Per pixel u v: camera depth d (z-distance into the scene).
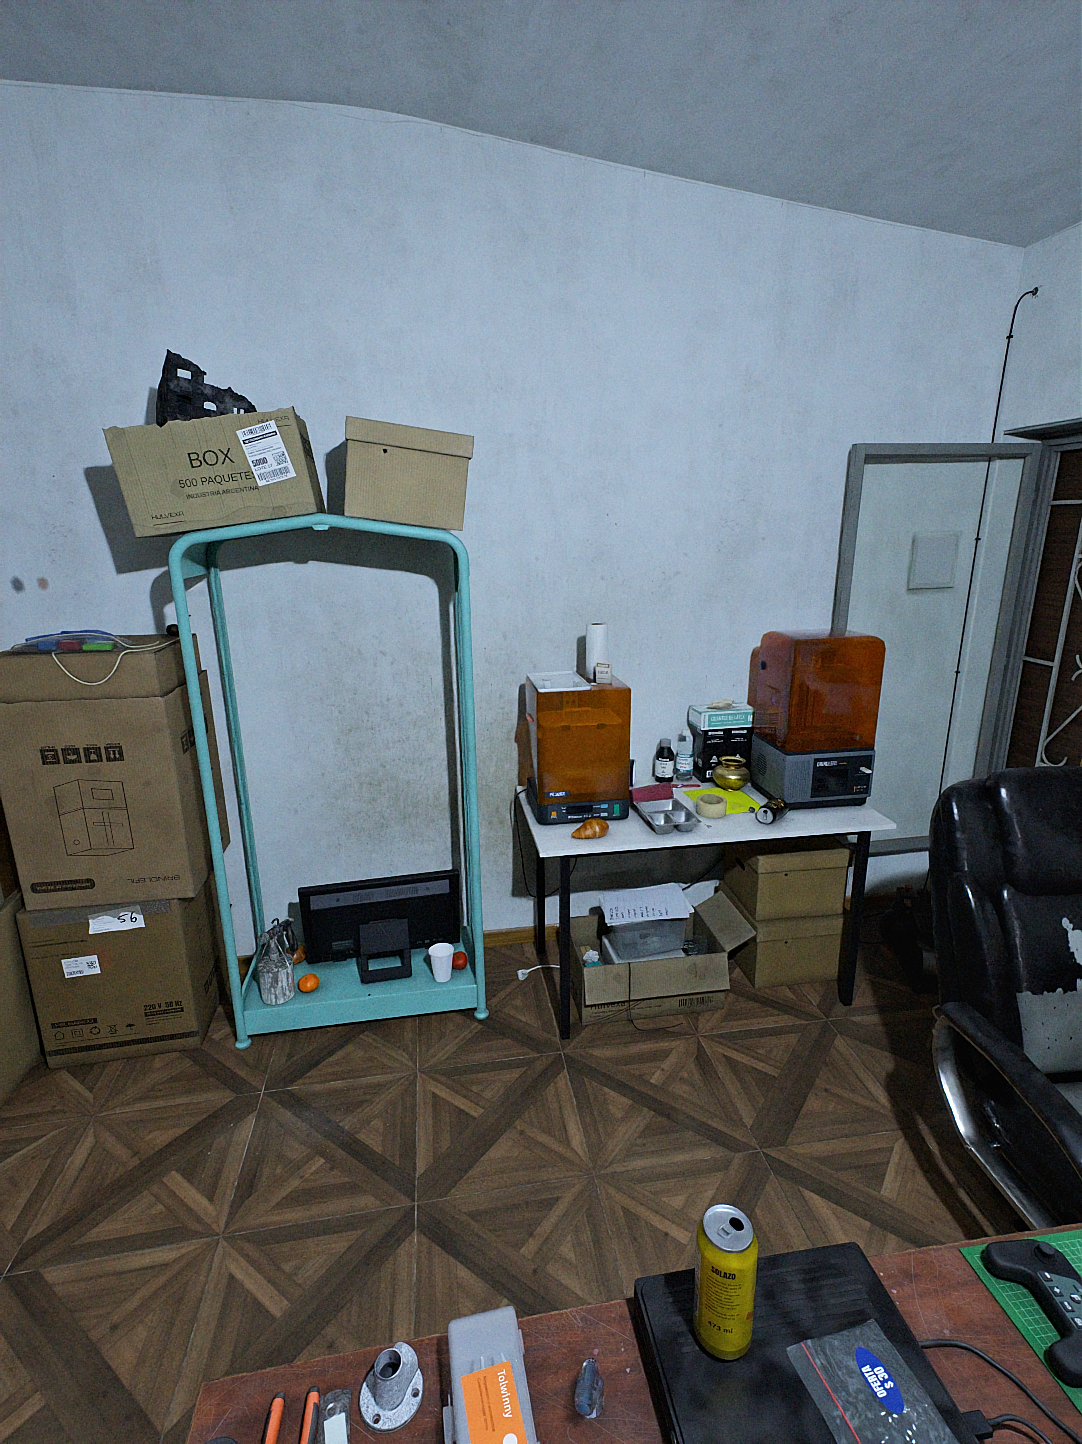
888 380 2.719
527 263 2.421
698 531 2.750
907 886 2.869
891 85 1.886
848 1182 1.972
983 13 1.633
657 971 2.547
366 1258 1.785
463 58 1.968
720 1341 0.826
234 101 2.188
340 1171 2.018
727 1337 0.822
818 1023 2.580
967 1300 0.958
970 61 1.778
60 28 1.894
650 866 3.098
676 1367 0.835
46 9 1.829
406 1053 2.454
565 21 1.787
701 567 2.789
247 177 2.240
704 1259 0.814
